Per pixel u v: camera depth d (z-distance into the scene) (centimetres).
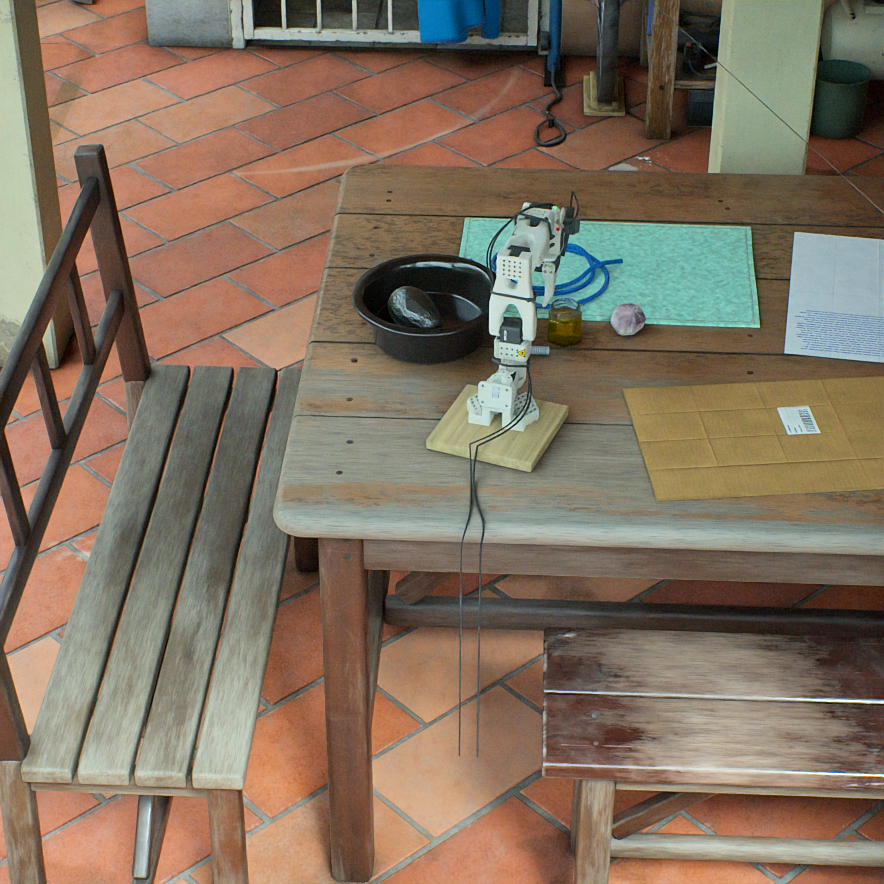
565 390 312.3
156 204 534.4
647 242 351.8
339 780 318.7
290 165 554.1
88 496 423.2
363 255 348.2
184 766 290.6
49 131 449.1
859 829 342.9
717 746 294.5
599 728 297.7
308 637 384.9
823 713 300.6
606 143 566.5
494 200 365.7
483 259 346.4
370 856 328.7
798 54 412.4
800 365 318.7
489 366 318.1
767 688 305.3
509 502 287.3
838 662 310.4
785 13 407.6
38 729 296.9
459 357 319.0
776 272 343.8
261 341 476.0
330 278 341.3
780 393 311.1
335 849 327.6
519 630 386.9
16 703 288.8
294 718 365.8
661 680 306.7
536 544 291.4
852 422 304.4
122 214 530.2
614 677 307.3
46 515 313.1
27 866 303.4
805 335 326.1
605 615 361.8
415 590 360.9
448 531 283.6
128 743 294.5
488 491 289.6
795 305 334.2
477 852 338.1
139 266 506.1
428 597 364.5
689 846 319.8
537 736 362.0
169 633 323.5
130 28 634.6
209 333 478.9
